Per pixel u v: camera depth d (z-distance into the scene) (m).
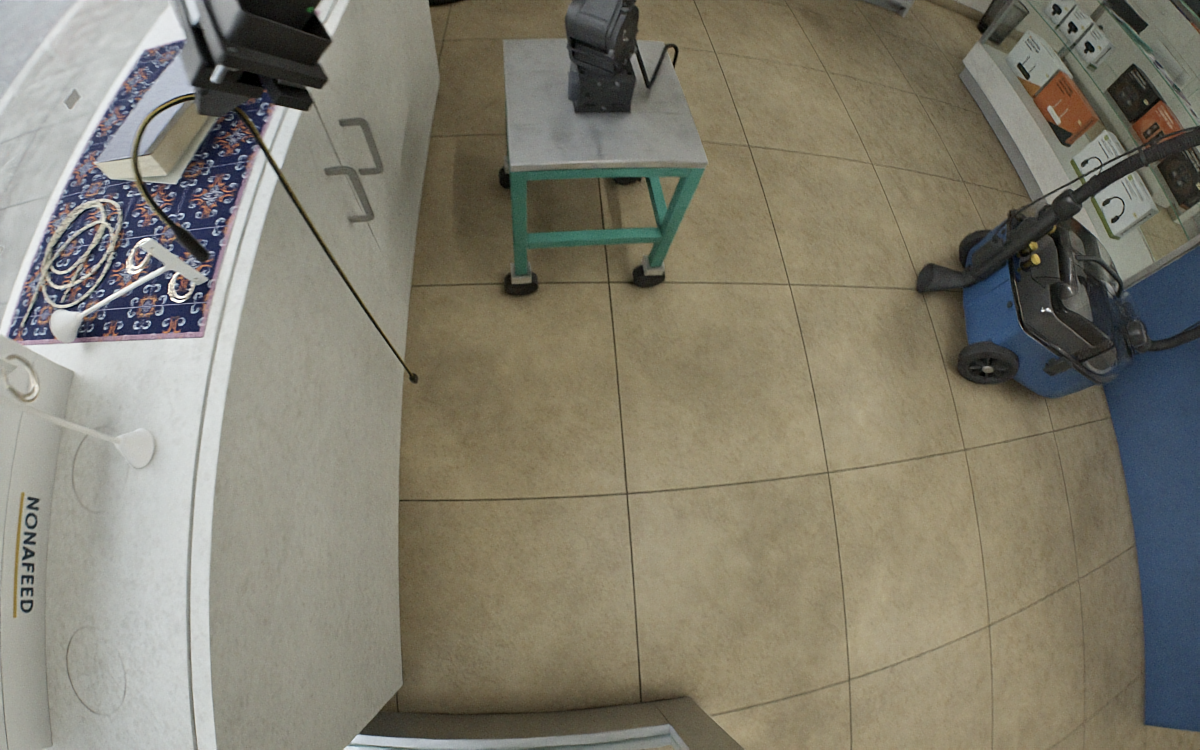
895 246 1.203
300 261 0.454
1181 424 0.820
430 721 0.678
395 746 0.594
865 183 1.281
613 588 0.838
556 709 0.746
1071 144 1.280
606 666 0.783
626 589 0.839
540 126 0.688
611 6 0.533
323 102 0.479
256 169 0.392
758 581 0.860
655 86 0.748
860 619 0.840
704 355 1.023
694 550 0.875
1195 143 0.419
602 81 0.650
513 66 0.737
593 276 1.067
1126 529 0.949
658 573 0.854
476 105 1.234
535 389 0.963
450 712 0.726
